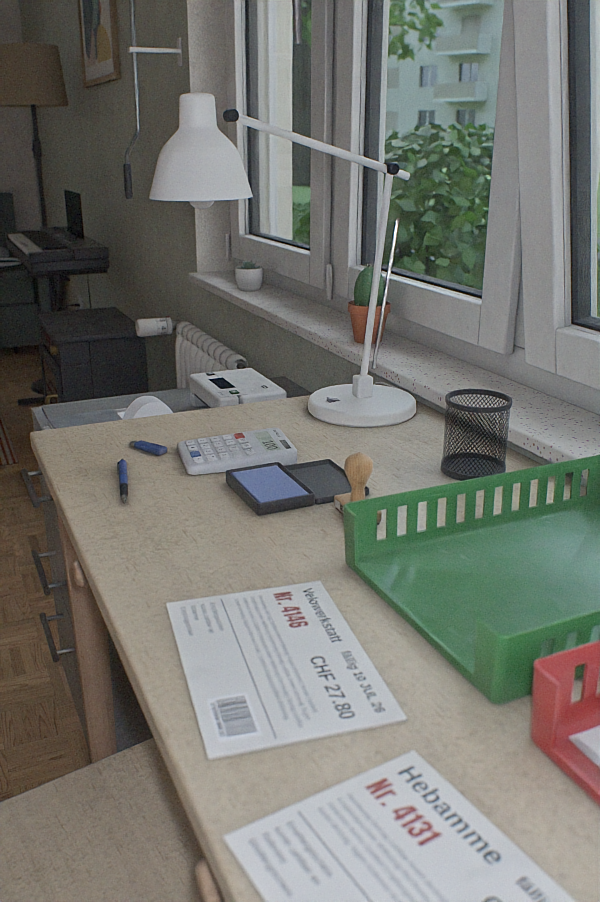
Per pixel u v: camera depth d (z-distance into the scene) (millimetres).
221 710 611
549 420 1138
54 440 1164
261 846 493
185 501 969
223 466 1049
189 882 801
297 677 649
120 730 1472
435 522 859
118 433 1191
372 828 506
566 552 841
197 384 1581
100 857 828
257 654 678
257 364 2049
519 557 831
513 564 818
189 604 751
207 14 2169
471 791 538
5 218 4904
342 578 800
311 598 761
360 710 612
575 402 1195
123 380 2610
